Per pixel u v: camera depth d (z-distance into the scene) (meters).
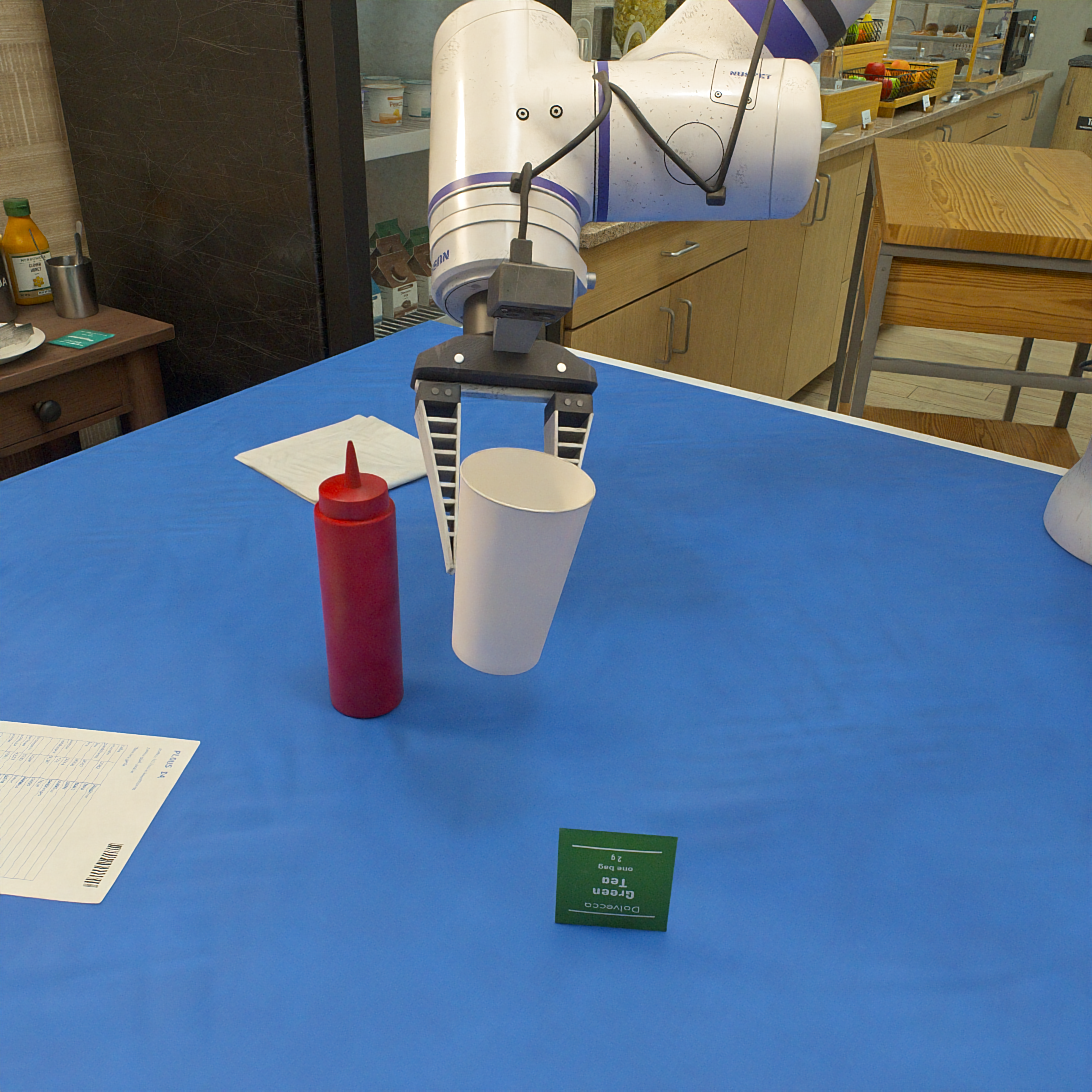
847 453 1.207
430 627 0.873
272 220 1.576
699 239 2.547
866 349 1.936
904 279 1.884
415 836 0.667
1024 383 1.895
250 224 1.605
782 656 0.851
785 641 0.870
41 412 1.532
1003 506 1.100
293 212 1.546
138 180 1.704
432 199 0.666
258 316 1.678
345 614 0.723
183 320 1.785
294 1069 0.527
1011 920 0.622
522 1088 0.521
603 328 2.267
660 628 0.882
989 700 0.808
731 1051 0.542
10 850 0.647
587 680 0.816
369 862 0.647
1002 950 0.603
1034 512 1.090
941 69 4.188
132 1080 0.519
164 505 1.049
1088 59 5.764
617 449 1.199
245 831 0.667
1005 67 5.306
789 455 1.198
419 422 0.643
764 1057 0.540
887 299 1.908
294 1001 0.560
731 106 0.647
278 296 1.635
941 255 1.827
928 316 1.904
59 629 0.856
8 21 1.686
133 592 0.907
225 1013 0.553
